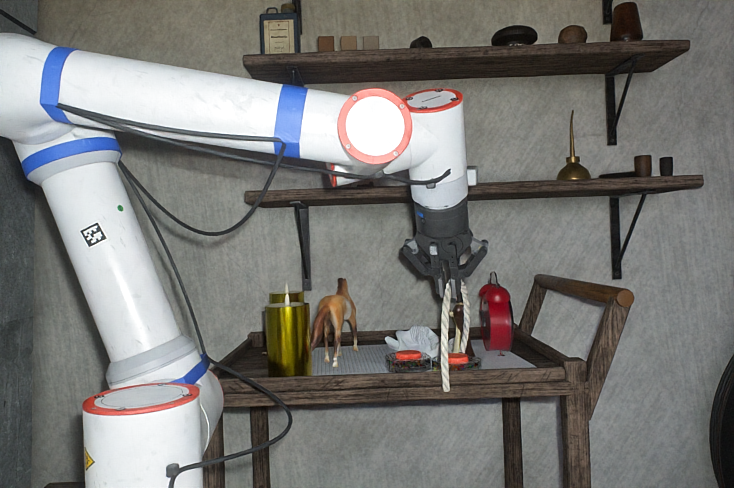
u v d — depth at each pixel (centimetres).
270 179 63.1
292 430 136.9
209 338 136.9
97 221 70.0
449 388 85.6
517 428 129.1
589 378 89.2
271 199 117.2
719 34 137.5
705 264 137.4
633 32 124.5
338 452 137.0
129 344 70.2
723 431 126.1
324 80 133.7
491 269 137.2
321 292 137.0
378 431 137.0
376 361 108.5
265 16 126.1
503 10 137.3
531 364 101.2
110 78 57.5
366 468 137.0
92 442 56.4
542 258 137.2
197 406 61.2
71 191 69.5
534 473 137.2
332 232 137.0
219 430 89.1
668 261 137.4
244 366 108.4
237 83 59.8
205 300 136.9
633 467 137.3
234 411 136.9
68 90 57.1
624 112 137.3
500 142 137.2
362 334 131.3
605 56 123.2
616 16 126.8
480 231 137.2
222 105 58.8
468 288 137.1
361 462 137.0
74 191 69.5
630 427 137.3
